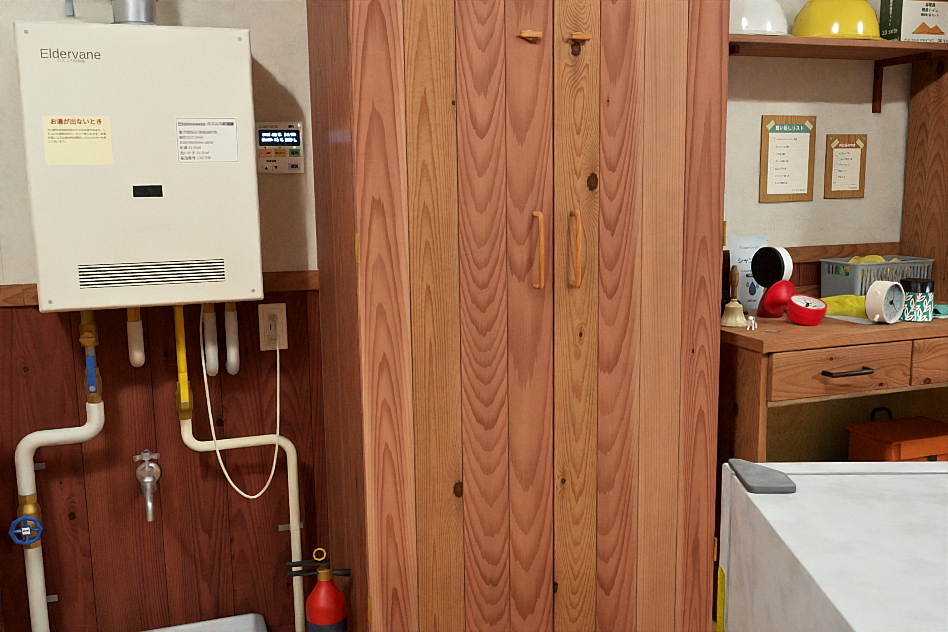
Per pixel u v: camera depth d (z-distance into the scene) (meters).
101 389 2.136
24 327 2.154
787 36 2.441
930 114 2.830
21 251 2.135
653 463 2.226
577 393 2.128
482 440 2.064
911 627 0.753
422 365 1.990
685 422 2.239
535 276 2.048
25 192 2.120
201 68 1.966
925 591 0.816
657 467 2.232
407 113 1.897
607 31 2.019
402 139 1.902
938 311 2.541
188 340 2.284
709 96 2.128
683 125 2.117
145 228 1.976
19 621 2.248
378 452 1.986
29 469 2.101
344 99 1.920
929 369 2.409
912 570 0.859
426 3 1.877
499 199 1.993
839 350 2.301
